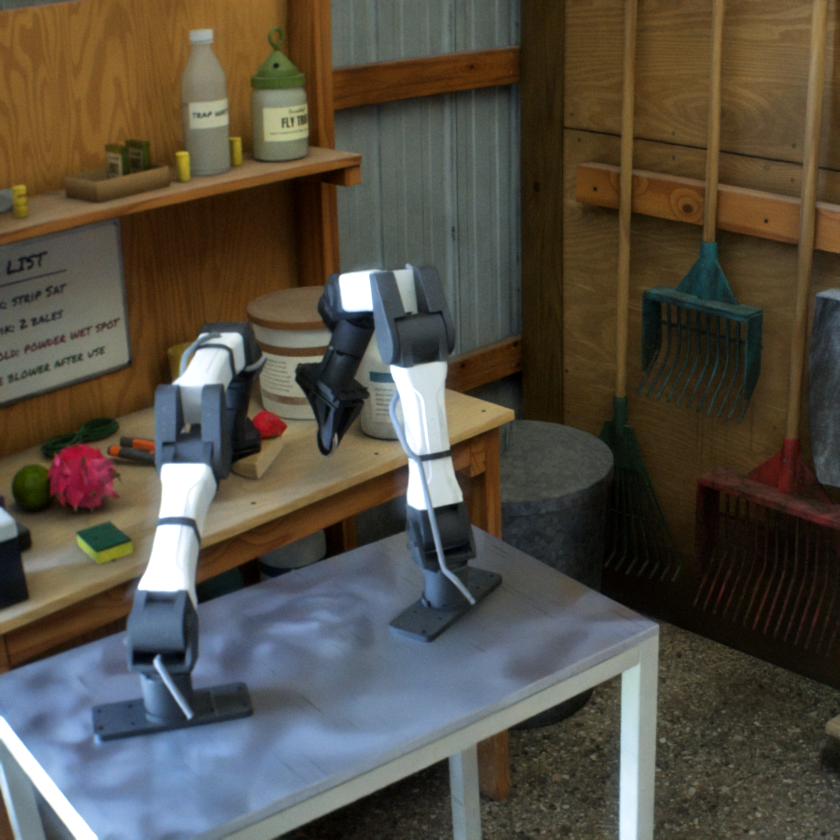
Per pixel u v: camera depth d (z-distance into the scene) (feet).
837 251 9.082
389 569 6.487
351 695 5.457
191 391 5.698
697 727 9.954
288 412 7.846
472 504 8.271
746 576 10.653
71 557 6.164
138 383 7.906
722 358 10.185
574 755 9.584
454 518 6.028
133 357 7.832
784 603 10.017
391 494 7.500
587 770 9.422
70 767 4.874
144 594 5.150
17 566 5.677
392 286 5.843
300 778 4.915
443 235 10.584
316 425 7.787
